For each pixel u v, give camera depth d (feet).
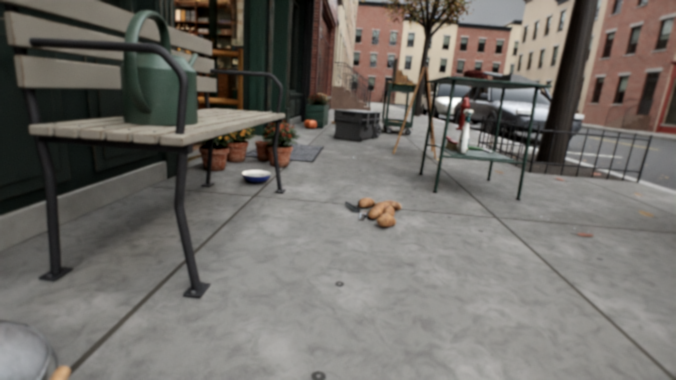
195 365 2.336
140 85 3.100
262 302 3.103
